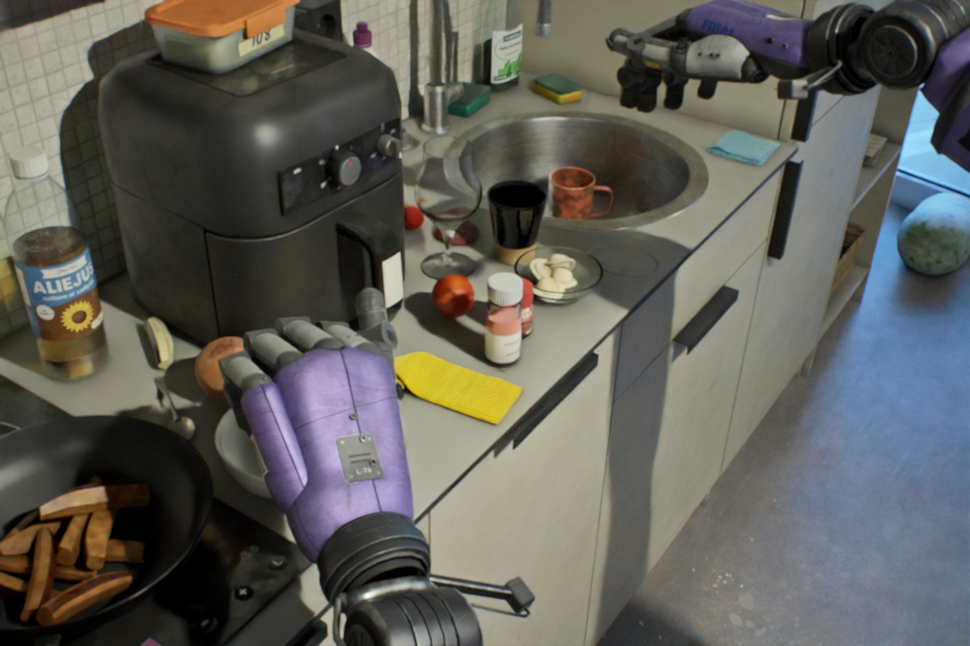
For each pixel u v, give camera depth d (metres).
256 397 0.873
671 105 1.331
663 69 1.200
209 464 1.151
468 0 1.945
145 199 1.250
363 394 0.904
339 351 0.912
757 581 2.209
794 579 2.216
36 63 1.247
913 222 3.151
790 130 1.854
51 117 1.289
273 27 1.252
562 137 1.943
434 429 1.207
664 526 2.058
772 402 2.518
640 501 1.857
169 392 1.252
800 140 1.862
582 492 1.579
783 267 2.153
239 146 1.130
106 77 1.239
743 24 1.127
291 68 1.227
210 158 1.139
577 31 1.998
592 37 1.986
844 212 2.469
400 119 1.301
